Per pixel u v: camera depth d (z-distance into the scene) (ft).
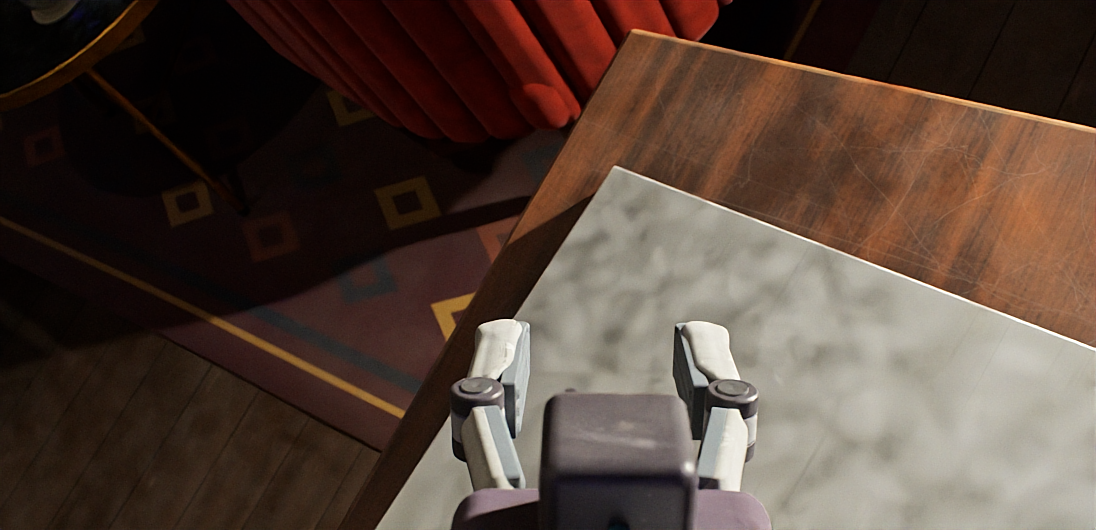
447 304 5.421
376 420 5.288
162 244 6.345
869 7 5.239
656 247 2.127
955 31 5.032
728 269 2.050
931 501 1.746
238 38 6.866
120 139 6.876
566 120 4.645
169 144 5.723
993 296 1.897
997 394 1.777
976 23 5.009
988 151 2.012
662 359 2.022
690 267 2.081
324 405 5.439
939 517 1.731
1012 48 4.891
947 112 2.075
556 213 2.309
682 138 2.271
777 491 1.843
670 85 2.339
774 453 1.872
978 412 1.776
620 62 2.416
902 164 2.064
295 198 6.106
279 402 5.571
